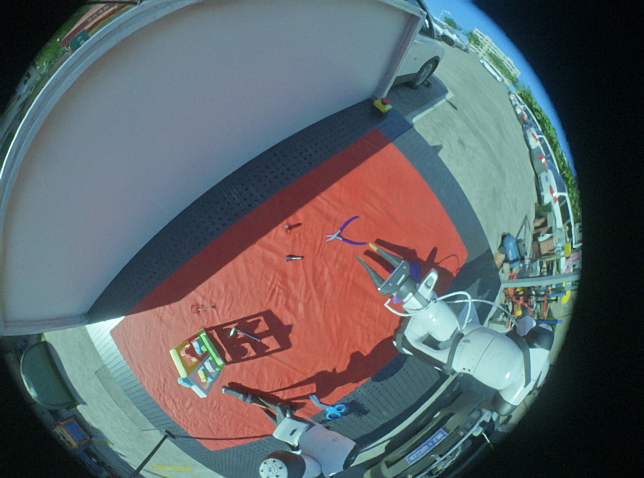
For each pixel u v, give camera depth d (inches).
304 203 22.62
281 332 19.91
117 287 20.75
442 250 21.30
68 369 37.99
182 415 16.98
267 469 5.65
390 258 18.04
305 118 22.64
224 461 14.64
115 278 21.00
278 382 18.63
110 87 5.21
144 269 21.29
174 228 22.27
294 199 22.72
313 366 19.01
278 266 21.30
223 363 18.78
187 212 22.63
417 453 17.44
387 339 19.35
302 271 21.17
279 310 20.39
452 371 8.10
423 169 23.75
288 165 23.63
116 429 32.48
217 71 9.74
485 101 80.69
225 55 8.74
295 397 18.13
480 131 65.22
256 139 20.70
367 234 21.86
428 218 22.20
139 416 38.09
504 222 52.56
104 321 19.62
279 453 7.28
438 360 9.91
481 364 5.47
